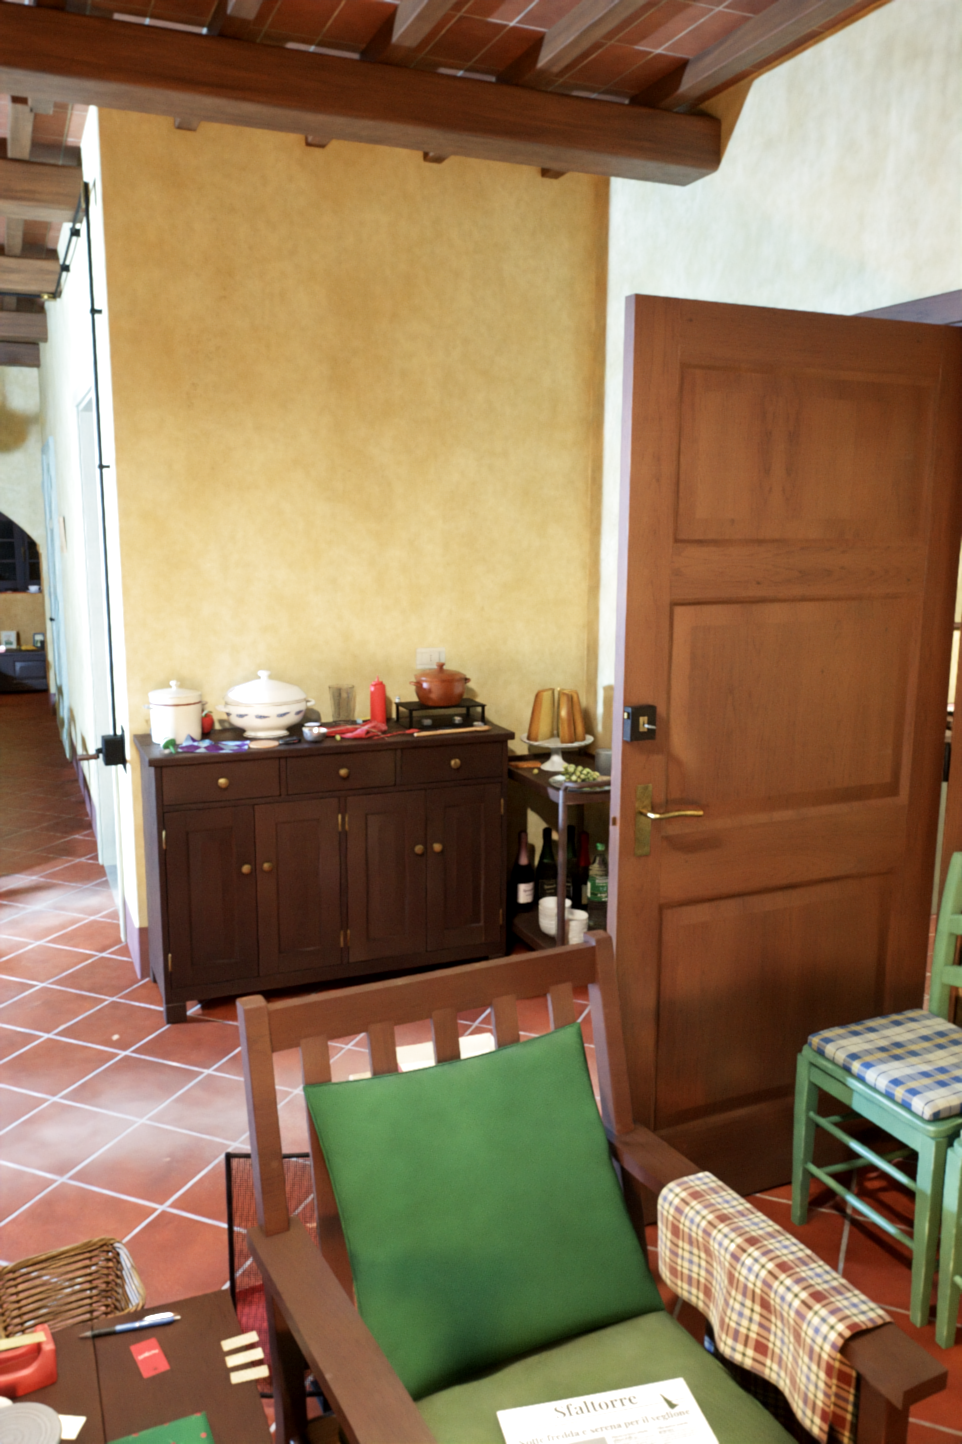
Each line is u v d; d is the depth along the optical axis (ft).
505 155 11.251
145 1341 5.369
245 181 12.428
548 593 14.687
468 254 13.525
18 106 11.437
